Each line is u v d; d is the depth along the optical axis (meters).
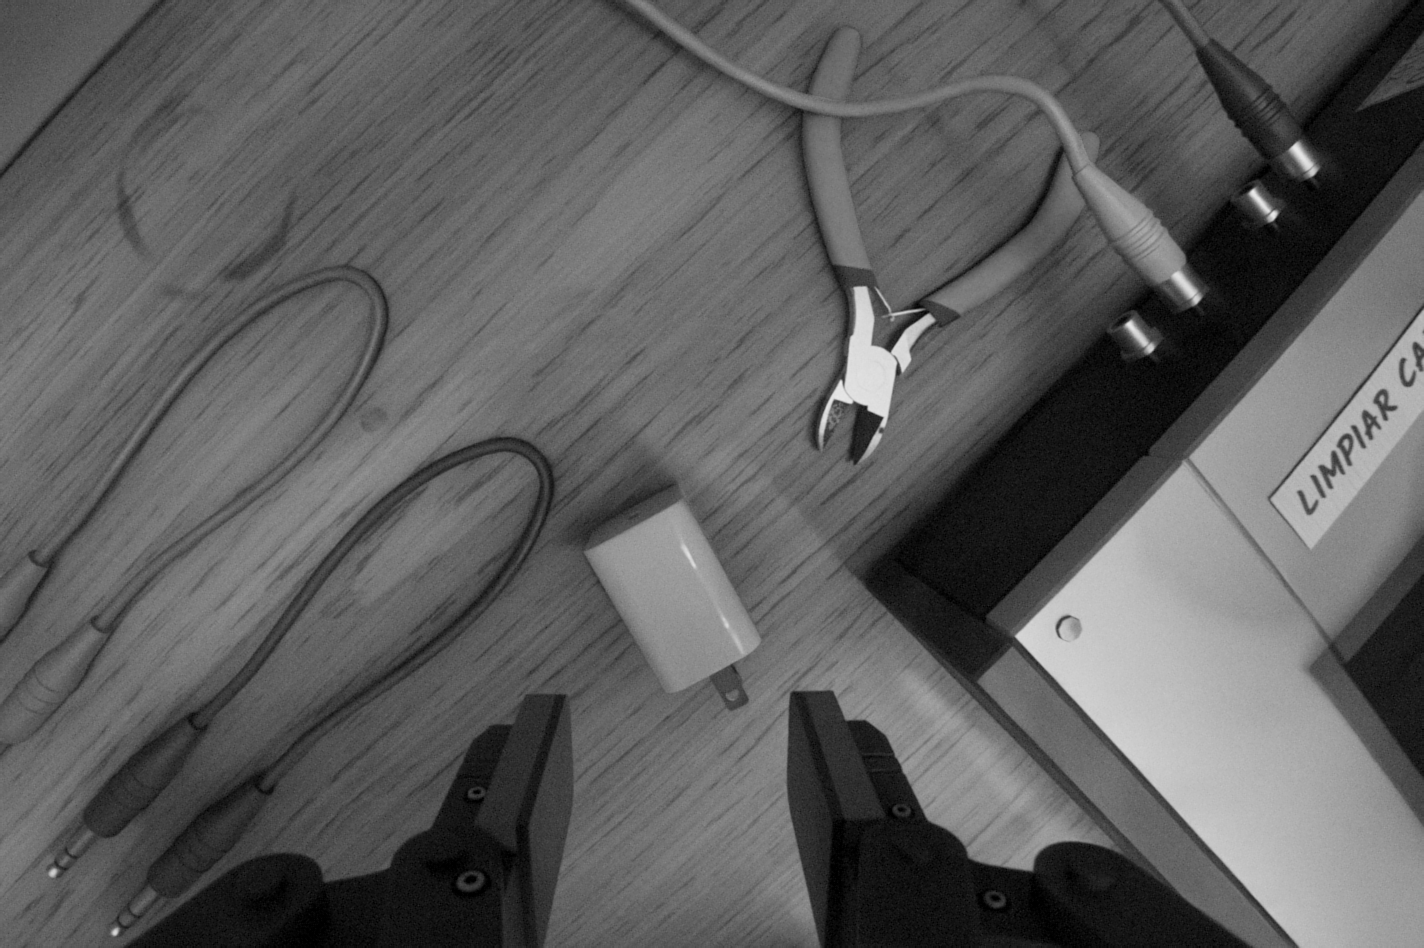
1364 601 0.155
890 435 0.233
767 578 0.235
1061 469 0.188
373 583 0.229
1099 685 0.153
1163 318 0.207
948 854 0.083
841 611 0.237
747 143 0.224
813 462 0.233
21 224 0.214
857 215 0.228
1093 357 0.225
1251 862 0.159
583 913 0.241
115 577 0.224
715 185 0.225
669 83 0.222
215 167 0.216
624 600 0.192
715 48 0.222
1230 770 0.156
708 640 0.193
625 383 0.228
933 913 0.074
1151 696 0.154
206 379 0.221
